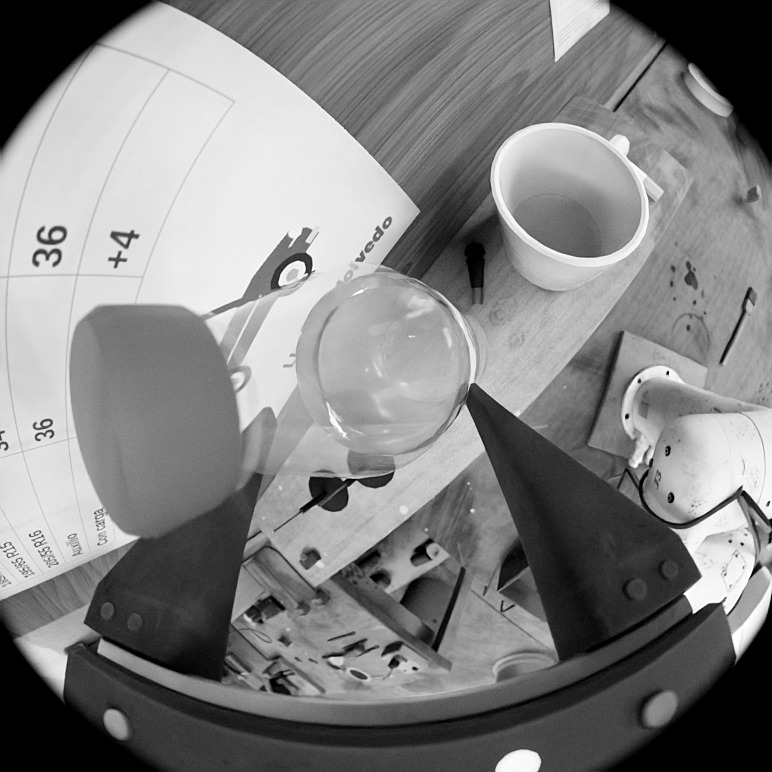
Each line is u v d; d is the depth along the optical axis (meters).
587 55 0.104
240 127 0.057
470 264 0.211
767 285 0.213
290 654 0.825
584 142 0.104
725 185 0.216
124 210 0.050
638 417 0.338
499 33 0.067
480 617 1.456
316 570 0.334
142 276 0.069
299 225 0.106
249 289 0.112
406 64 0.069
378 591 0.790
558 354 0.206
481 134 0.135
